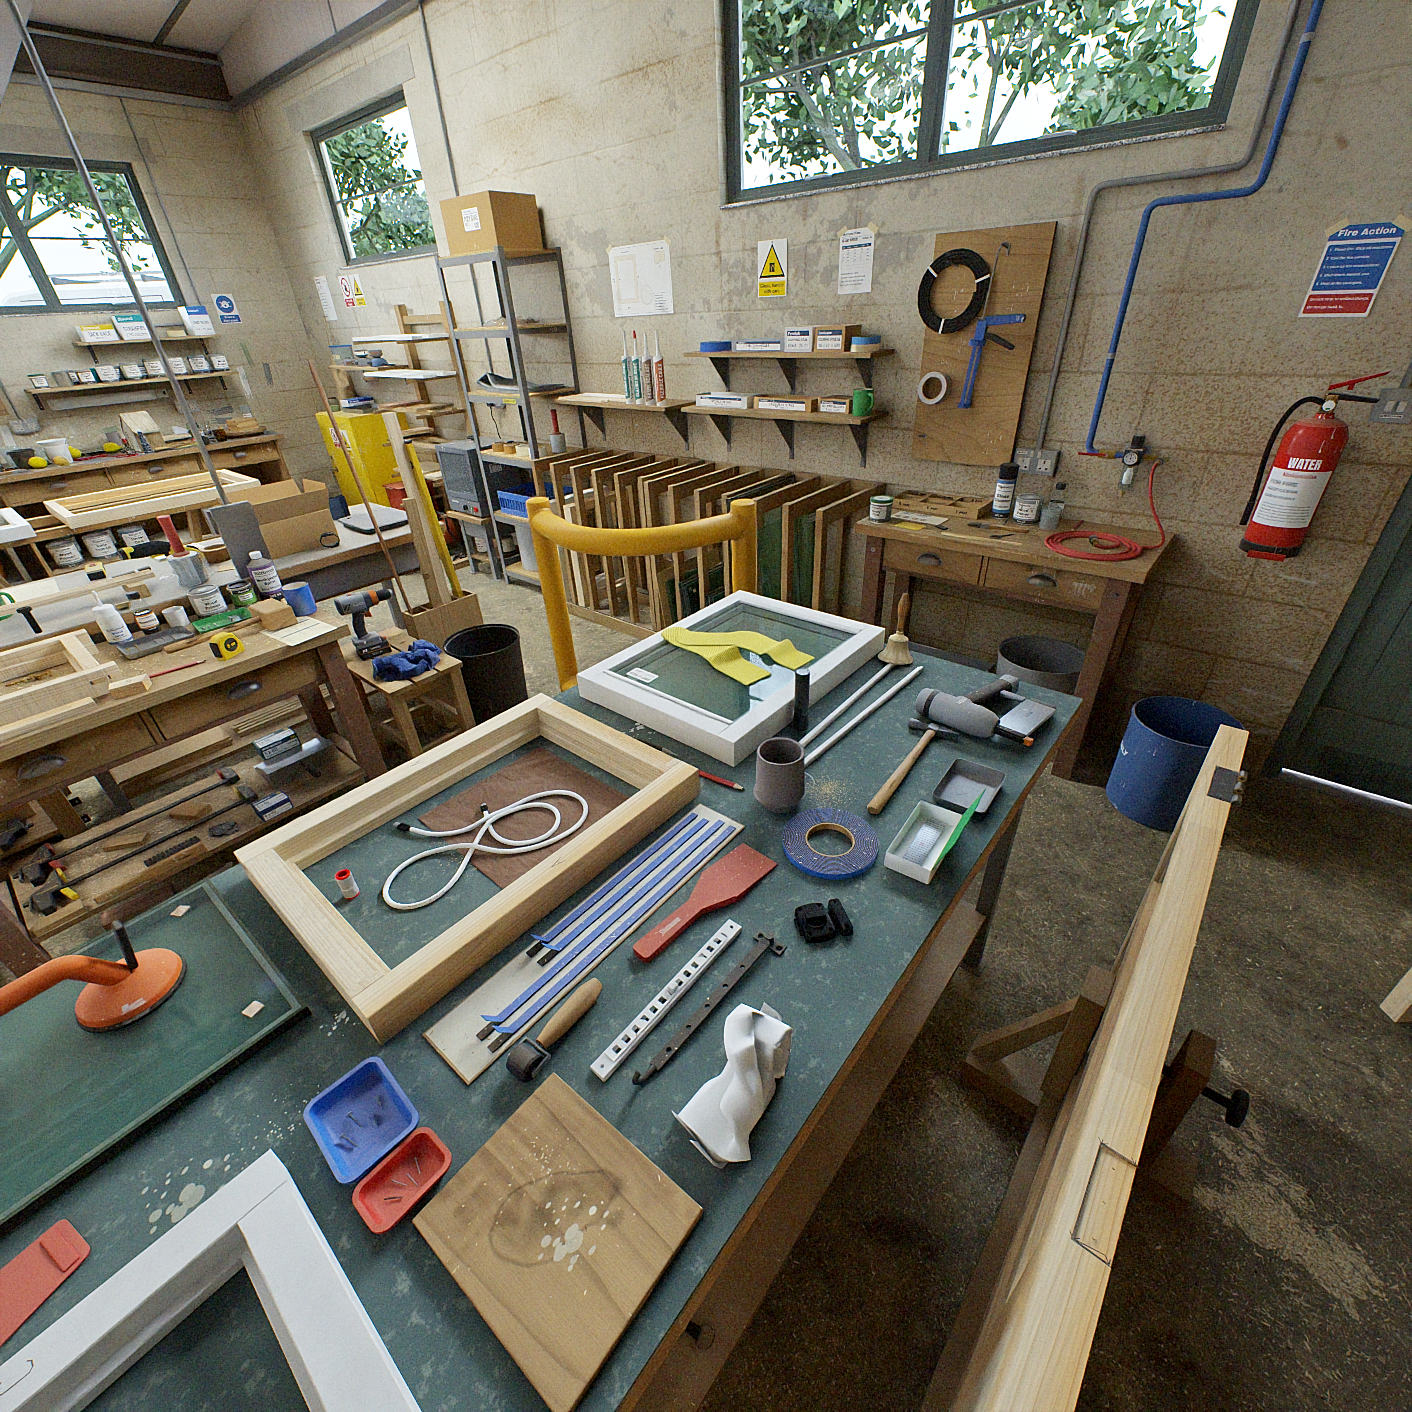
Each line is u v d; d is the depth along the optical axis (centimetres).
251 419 518.4
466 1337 56.6
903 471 279.7
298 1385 53.5
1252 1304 119.8
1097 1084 76.9
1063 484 236.4
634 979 85.9
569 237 341.1
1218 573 223.9
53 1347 54.0
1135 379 215.9
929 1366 114.9
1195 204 189.8
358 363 492.5
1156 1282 123.1
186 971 87.3
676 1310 57.4
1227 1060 157.1
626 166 302.3
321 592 259.7
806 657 148.6
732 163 275.9
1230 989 172.6
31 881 193.9
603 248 330.3
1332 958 178.9
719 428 322.3
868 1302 122.6
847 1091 134.0
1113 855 214.7
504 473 436.6
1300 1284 121.8
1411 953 179.1
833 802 113.9
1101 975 127.2
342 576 263.9
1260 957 180.2
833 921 91.7
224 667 189.2
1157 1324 118.1
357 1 365.9
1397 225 168.0
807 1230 132.5
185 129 476.8
